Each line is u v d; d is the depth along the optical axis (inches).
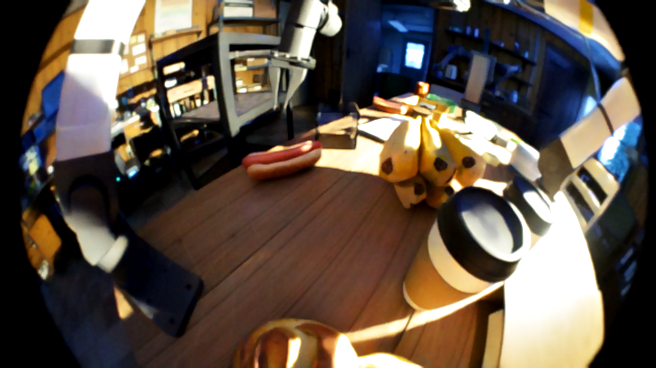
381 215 8.51
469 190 3.54
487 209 3.14
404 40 182.80
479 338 3.29
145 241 5.22
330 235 7.49
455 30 56.66
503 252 2.25
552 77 34.91
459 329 3.89
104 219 2.22
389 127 17.50
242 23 63.31
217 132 77.69
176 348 2.61
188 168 38.73
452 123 23.54
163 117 55.07
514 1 3.73
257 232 7.31
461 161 6.81
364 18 71.10
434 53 75.69
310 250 6.84
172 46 44.11
